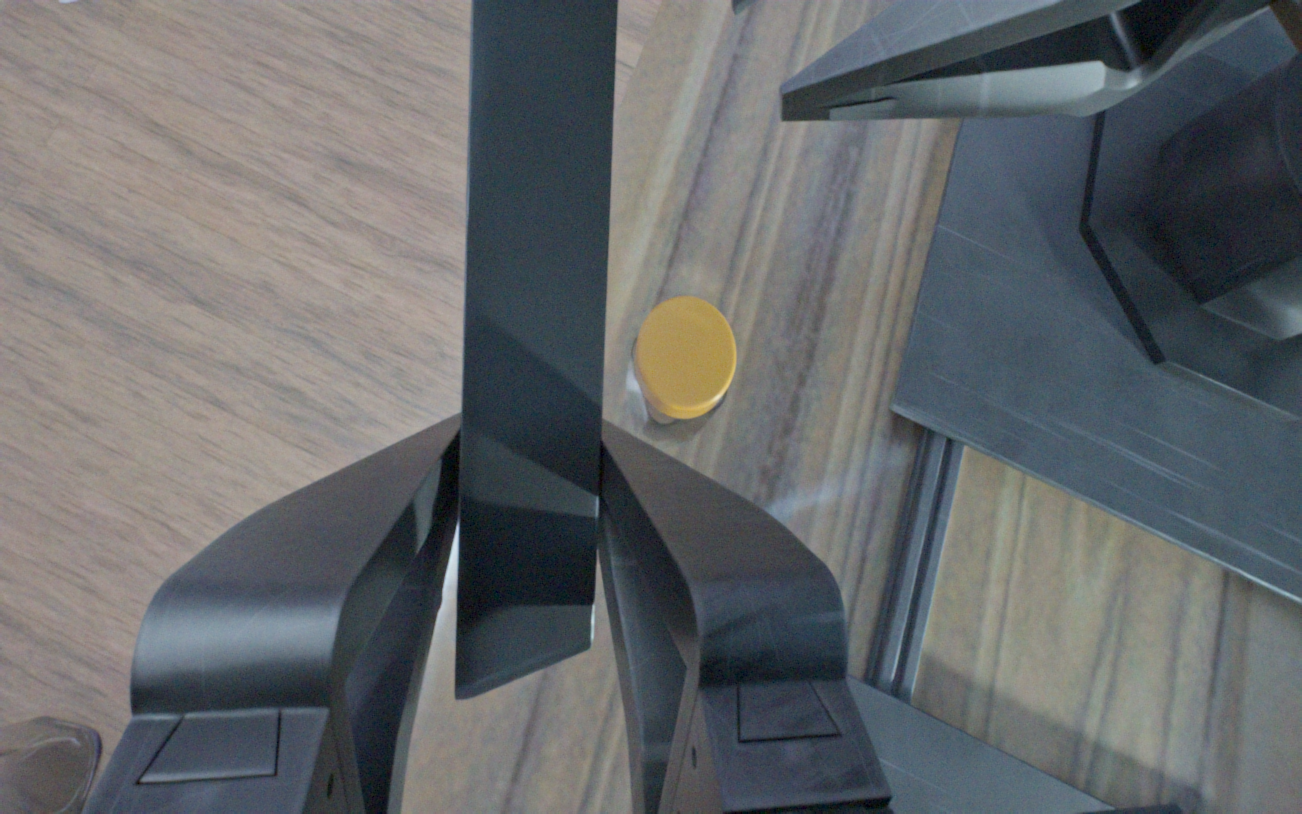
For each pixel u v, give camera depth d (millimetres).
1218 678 369
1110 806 325
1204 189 361
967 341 378
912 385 370
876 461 385
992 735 354
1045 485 389
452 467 121
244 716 64
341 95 417
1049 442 367
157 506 353
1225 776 357
